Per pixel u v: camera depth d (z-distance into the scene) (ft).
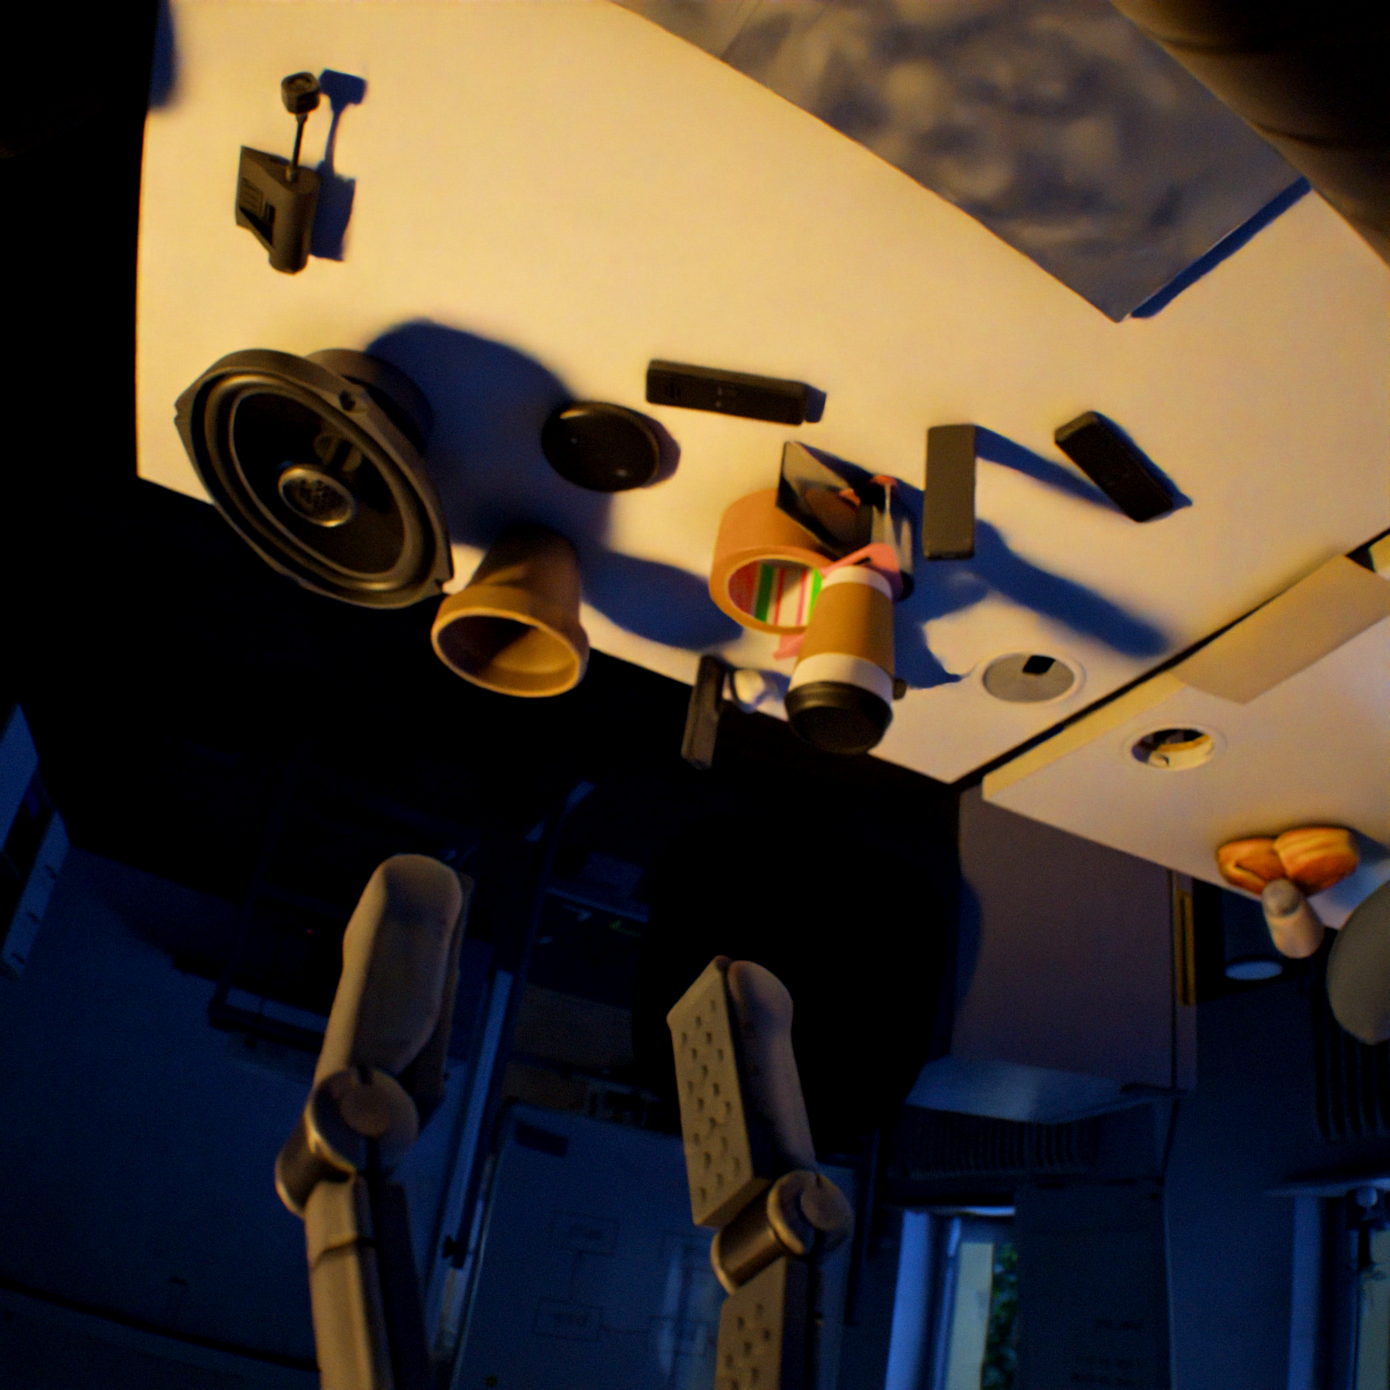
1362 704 2.554
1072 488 2.123
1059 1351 9.977
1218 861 3.440
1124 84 1.297
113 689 9.645
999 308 1.761
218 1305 12.988
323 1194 0.314
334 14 1.412
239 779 11.185
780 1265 0.374
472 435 2.276
